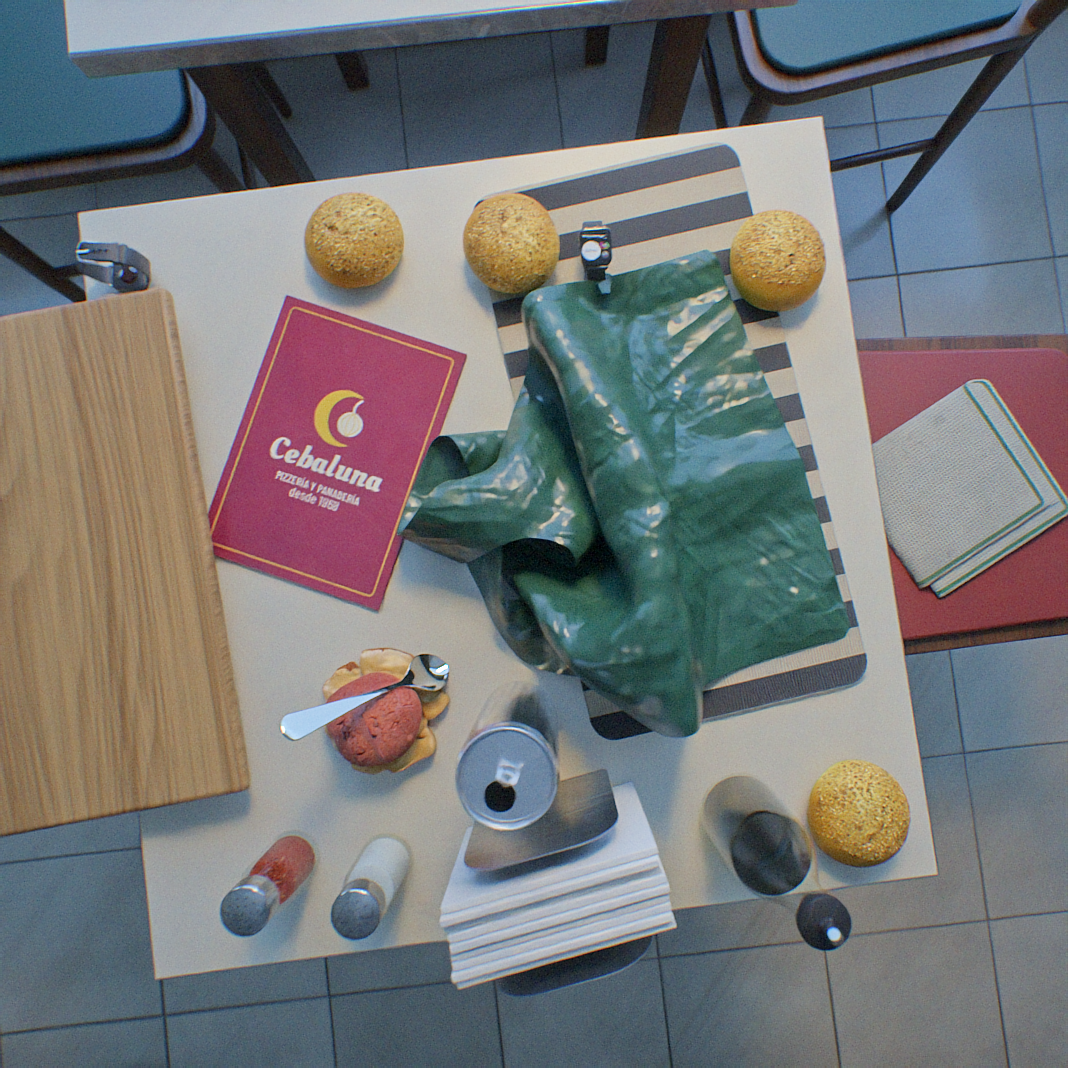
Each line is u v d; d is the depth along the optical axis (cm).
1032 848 125.9
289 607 53.2
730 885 52.2
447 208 54.7
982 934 125.2
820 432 53.9
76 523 50.5
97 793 49.6
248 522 53.2
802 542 52.7
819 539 52.7
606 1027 124.4
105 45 55.3
